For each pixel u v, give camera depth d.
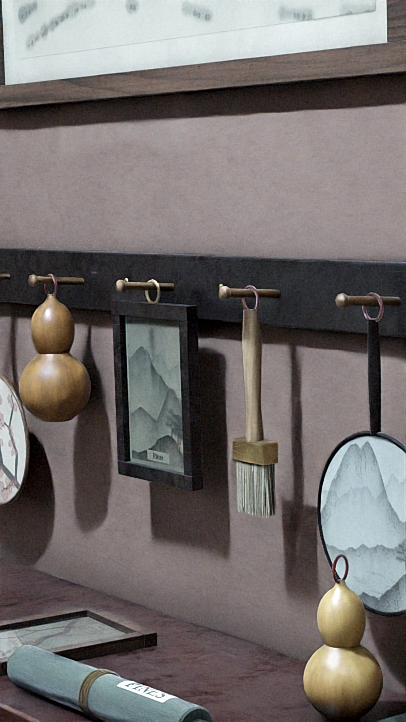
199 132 1.999
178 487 2.006
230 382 1.993
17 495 2.332
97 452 2.250
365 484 1.732
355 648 1.694
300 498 1.904
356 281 1.767
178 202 2.047
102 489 2.248
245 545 1.998
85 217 2.222
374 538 1.729
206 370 2.030
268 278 1.888
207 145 1.988
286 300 1.866
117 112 2.138
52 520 2.363
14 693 1.828
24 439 2.303
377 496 1.719
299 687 1.816
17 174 2.357
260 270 1.899
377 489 1.718
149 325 2.039
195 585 2.090
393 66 1.681
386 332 1.736
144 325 2.048
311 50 1.806
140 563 2.188
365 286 1.757
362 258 1.782
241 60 1.880
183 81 1.973
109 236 2.179
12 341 2.411
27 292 2.329
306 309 1.839
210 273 1.977
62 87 2.192
